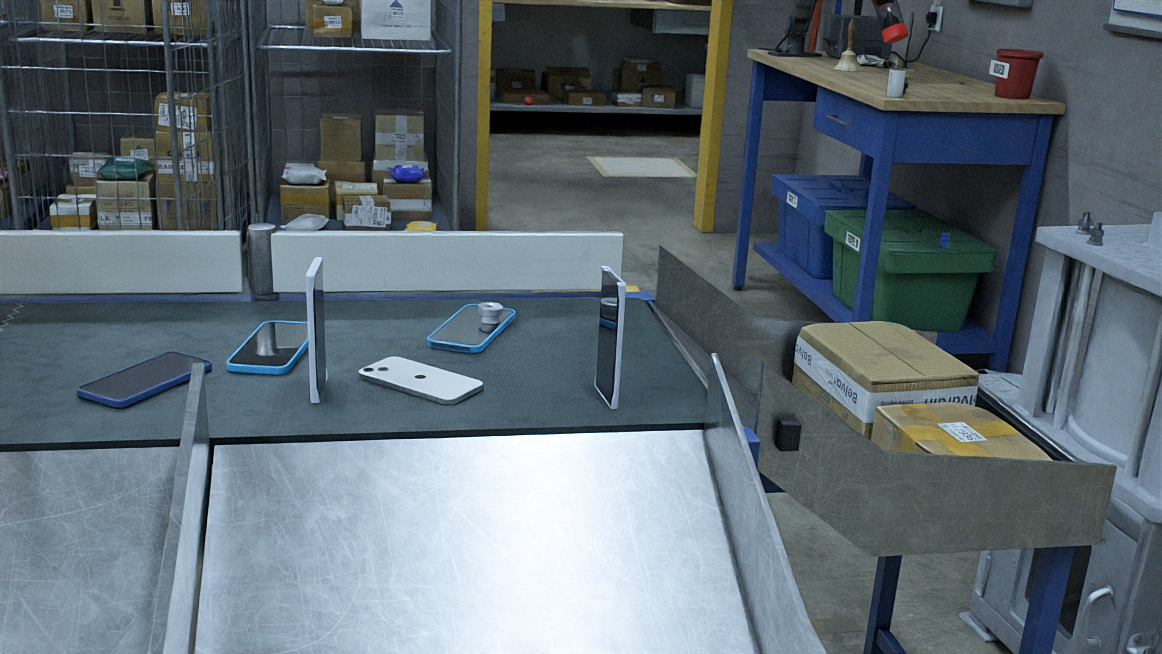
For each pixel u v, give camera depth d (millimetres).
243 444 1237
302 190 4379
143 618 1082
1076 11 3176
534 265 1723
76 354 1429
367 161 4848
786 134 5218
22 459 1182
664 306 1782
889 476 1380
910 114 3176
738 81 5093
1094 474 1434
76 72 4591
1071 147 3208
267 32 4309
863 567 2579
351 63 4769
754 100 4234
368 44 4755
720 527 1236
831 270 4017
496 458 1260
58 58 4561
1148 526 1884
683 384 1436
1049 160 3312
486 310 1570
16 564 1103
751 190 4353
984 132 3235
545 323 1625
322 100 4799
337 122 4497
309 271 1286
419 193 4464
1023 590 2217
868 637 2051
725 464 1241
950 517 1417
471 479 1237
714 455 1281
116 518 1150
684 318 1796
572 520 1218
